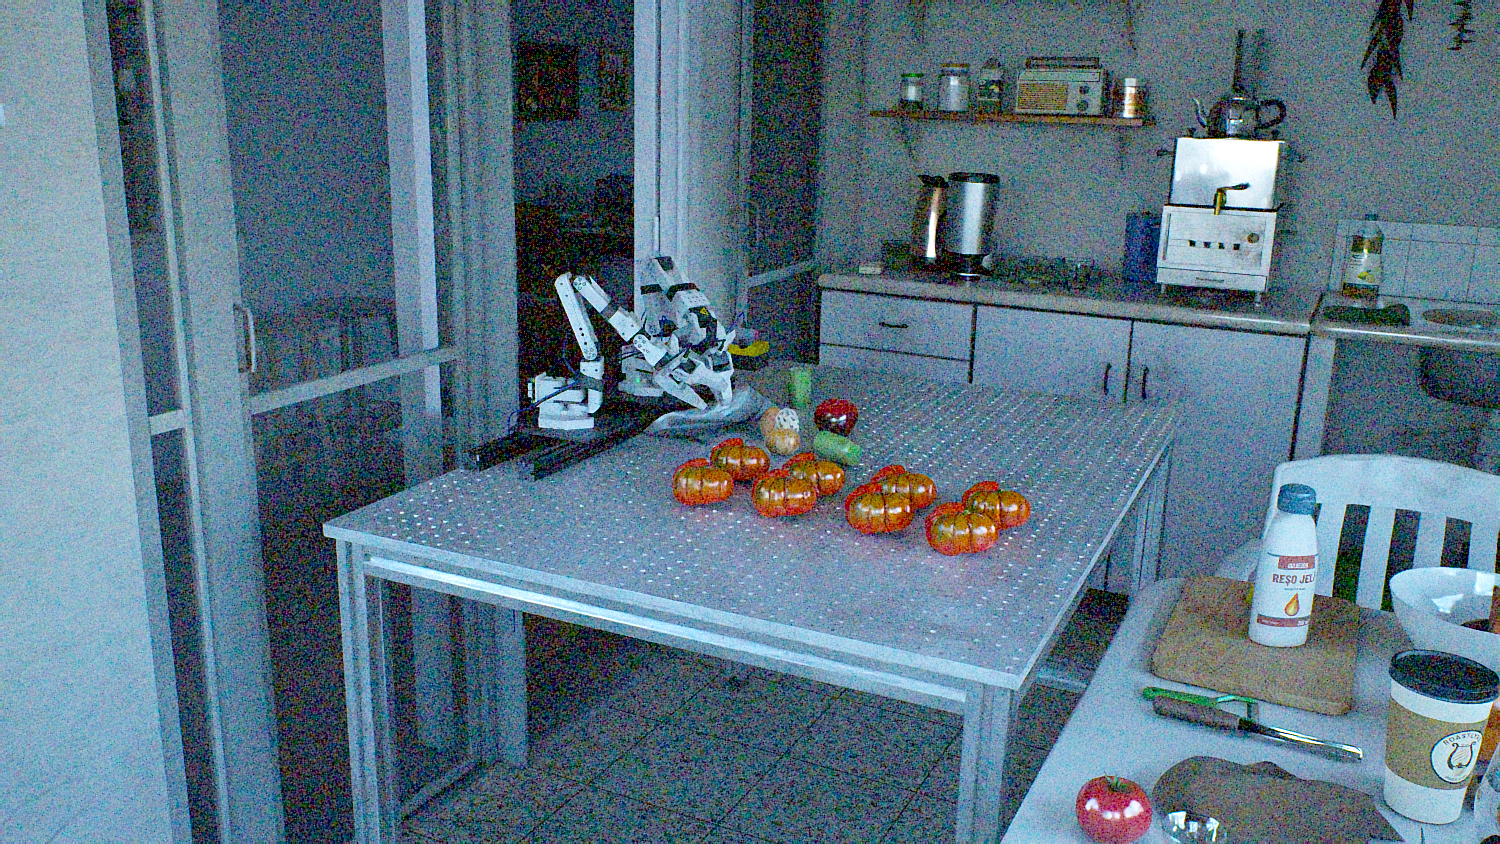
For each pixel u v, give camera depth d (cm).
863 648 141.7
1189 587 174.0
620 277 668.8
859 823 247.2
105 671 176.9
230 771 201.1
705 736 278.7
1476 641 144.9
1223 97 317.1
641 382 237.7
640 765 266.3
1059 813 122.2
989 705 138.9
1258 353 307.4
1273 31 336.9
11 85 153.7
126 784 182.6
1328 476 220.0
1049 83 353.0
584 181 627.1
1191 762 125.3
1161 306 314.7
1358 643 161.7
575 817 247.0
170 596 345.9
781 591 154.9
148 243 391.0
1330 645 156.7
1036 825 119.8
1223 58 343.8
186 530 395.6
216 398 187.8
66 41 159.2
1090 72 347.4
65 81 159.8
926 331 344.7
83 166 163.6
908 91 385.3
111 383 171.5
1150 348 318.7
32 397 161.6
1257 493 314.8
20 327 158.9
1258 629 156.0
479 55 229.0
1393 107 323.7
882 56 386.5
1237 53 327.2
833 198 384.1
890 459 210.5
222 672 196.5
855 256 405.0
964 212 338.9
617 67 637.9
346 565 175.9
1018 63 368.7
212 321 185.3
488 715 260.7
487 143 232.5
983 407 246.1
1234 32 341.2
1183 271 322.6
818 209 362.2
